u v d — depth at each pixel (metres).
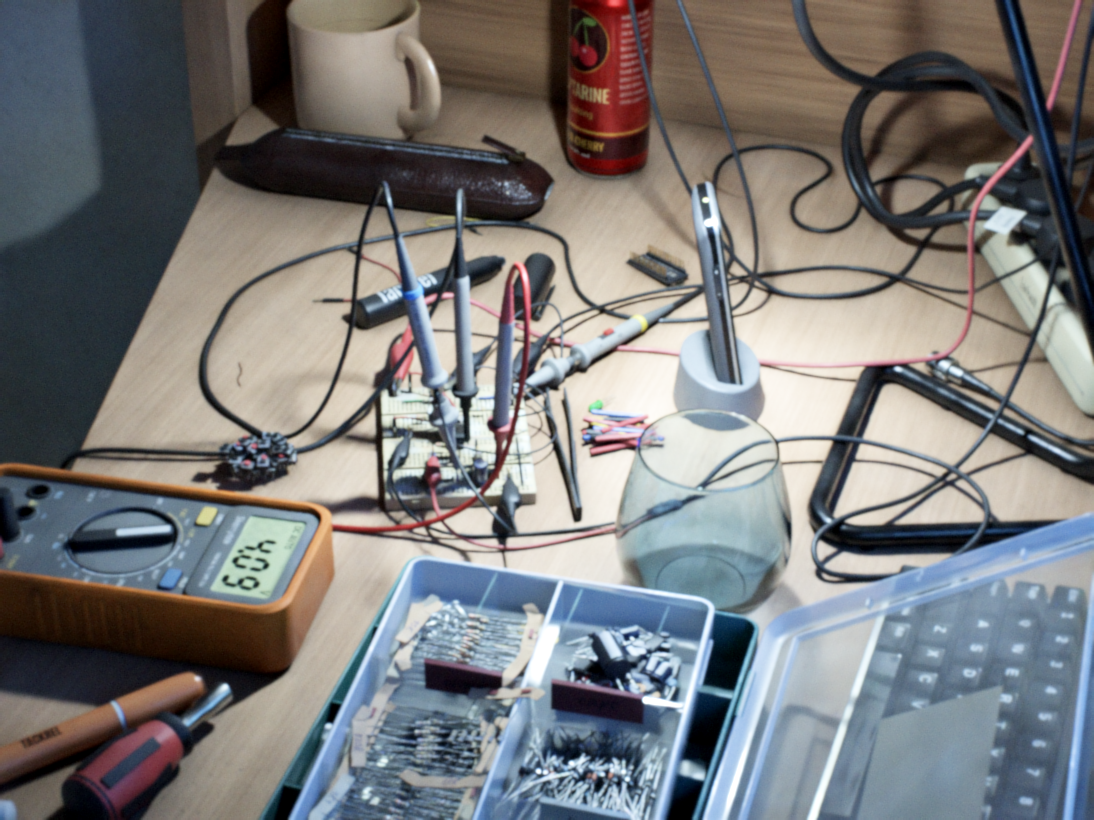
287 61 1.581
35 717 0.972
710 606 0.949
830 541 1.090
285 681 0.994
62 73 1.709
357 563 1.072
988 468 1.147
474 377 1.191
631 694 0.894
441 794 0.868
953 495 1.125
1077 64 1.387
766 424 1.182
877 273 1.323
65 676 0.996
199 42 1.502
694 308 1.290
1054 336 1.219
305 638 1.021
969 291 1.189
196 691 0.969
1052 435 1.175
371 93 1.428
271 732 0.964
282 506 1.045
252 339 1.257
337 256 1.343
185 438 1.167
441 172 1.372
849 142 1.385
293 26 1.422
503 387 1.087
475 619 0.970
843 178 1.440
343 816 0.863
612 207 1.402
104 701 0.982
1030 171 1.333
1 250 1.838
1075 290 1.068
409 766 0.880
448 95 1.550
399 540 1.089
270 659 0.989
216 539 1.023
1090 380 1.173
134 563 1.012
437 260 1.339
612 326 1.272
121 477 1.135
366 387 1.212
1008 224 1.265
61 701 0.981
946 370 1.213
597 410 1.176
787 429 1.178
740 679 0.947
